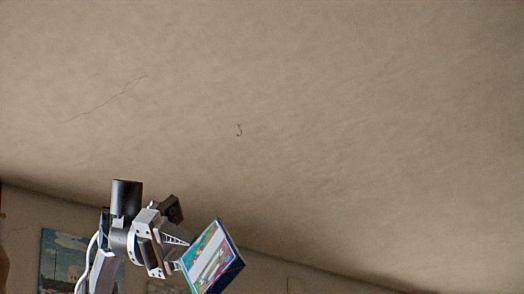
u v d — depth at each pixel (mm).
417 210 6010
